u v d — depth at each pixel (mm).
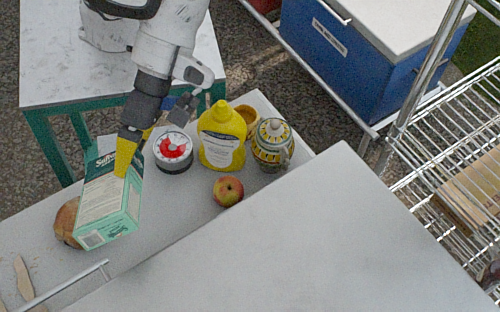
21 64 1199
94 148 1886
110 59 1220
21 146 2133
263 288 828
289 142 997
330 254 864
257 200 911
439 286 844
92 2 728
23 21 1271
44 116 1182
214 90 1238
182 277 832
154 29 751
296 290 829
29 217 1000
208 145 1007
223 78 1210
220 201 996
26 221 995
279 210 903
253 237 874
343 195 924
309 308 815
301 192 924
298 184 932
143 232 995
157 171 1067
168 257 848
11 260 953
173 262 844
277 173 1078
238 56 2451
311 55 2117
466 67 2488
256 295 822
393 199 925
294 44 2187
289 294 825
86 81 1182
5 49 2404
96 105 1191
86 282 939
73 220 939
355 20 1777
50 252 965
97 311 797
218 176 1068
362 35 1793
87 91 1167
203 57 1238
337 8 1828
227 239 870
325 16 1910
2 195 2012
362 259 862
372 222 899
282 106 2307
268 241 871
